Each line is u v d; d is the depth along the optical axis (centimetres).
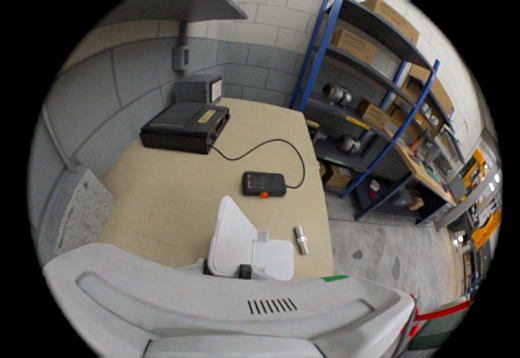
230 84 105.1
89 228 11.9
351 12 25.9
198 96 40.9
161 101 39.3
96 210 14.3
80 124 10.1
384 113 76.7
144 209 21.6
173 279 5.3
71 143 8.9
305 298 5.9
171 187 25.9
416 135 104.5
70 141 8.4
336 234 126.7
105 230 16.0
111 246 5.1
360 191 149.0
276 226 25.7
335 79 90.7
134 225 19.2
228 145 36.8
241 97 115.9
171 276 5.5
